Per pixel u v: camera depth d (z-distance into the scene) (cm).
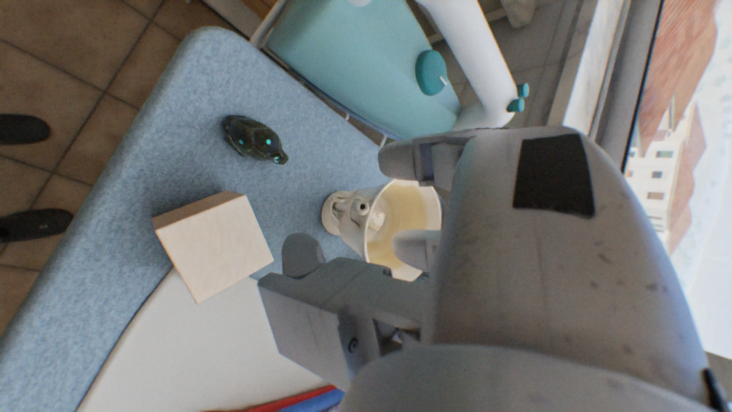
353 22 21.2
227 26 95.6
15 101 68.4
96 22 75.6
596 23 41.9
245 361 24.5
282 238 25.6
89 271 17.5
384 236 27.5
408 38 25.1
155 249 19.6
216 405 23.4
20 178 70.2
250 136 20.2
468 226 5.3
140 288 19.3
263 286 8.4
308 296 7.4
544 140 6.7
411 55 25.5
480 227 5.1
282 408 26.1
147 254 19.3
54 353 16.9
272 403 26.0
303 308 7.3
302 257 9.8
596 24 42.0
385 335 8.4
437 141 13.7
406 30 24.8
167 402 21.0
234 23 88.5
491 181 5.9
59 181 74.6
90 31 75.1
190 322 21.4
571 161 5.5
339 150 28.5
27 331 16.2
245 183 22.9
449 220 5.9
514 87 25.3
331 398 28.9
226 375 23.6
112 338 18.6
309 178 26.6
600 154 5.6
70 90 74.0
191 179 20.5
